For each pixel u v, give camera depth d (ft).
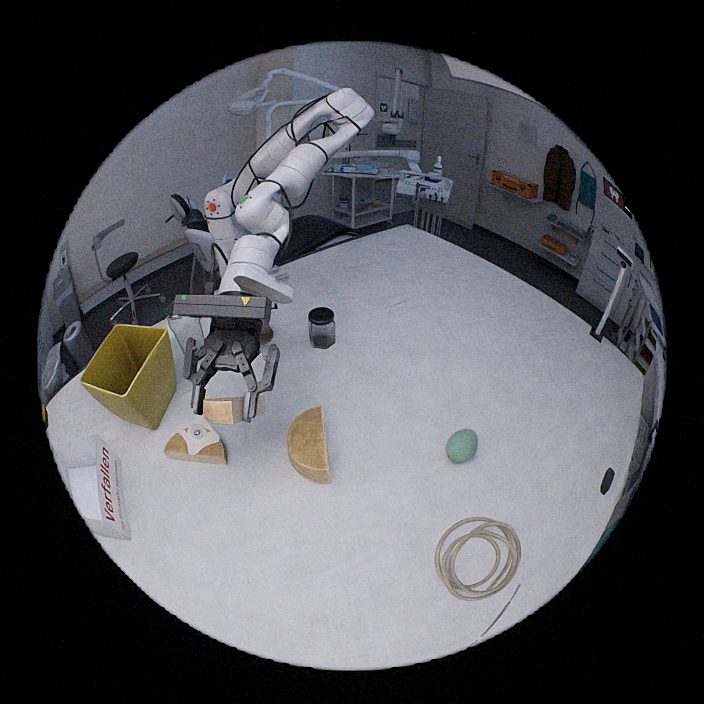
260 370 2.368
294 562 1.382
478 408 2.150
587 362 2.515
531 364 2.480
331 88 5.648
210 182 8.929
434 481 1.757
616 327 7.759
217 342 1.309
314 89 6.739
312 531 1.526
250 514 1.569
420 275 3.438
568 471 1.712
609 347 2.706
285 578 1.305
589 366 2.475
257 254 1.415
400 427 2.041
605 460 1.710
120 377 1.967
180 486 1.634
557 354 2.584
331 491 1.711
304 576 1.324
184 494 1.599
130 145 5.357
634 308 5.046
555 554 1.263
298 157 1.516
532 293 3.349
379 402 2.186
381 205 10.554
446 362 2.476
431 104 9.432
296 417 1.881
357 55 6.165
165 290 8.259
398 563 1.391
